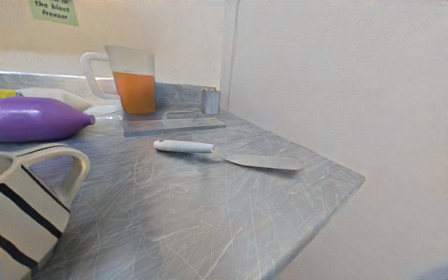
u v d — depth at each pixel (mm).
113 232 109
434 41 175
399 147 219
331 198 178
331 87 290
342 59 266
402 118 211
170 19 501
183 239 112
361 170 267
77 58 414
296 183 199
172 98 603
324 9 278
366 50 235
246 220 135
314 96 323
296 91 360
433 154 190
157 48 518
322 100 310
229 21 568
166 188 161
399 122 215
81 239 101
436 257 197
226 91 673
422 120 195
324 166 255
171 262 97
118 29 438
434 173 191
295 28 336
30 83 366
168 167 199
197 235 117
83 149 214
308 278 413
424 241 207
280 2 359
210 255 104
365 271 282
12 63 346
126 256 96
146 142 262
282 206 157
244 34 500
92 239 102
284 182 198
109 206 130
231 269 97
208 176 191
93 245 99
